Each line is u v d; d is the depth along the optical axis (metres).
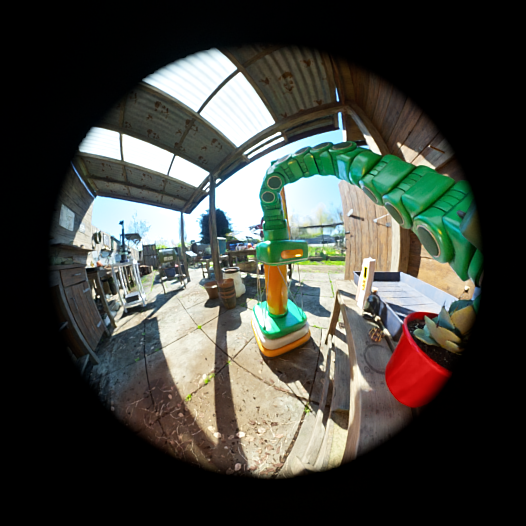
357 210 0.983
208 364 0.444
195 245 7.998
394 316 0.110
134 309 0.818
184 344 0.568
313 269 2.847
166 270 1.667
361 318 0.200
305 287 1.678
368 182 0.108
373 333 0.133
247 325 0.894
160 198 1.512
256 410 0.194
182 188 1.457
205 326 0.842
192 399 0.187
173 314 0.962
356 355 0.110
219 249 3.716
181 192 1.582
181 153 0.701
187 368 0.370
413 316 0.056
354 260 1.203
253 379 0.374
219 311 1.136
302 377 0.356
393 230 0.345
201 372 0.372
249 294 1.621
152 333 0.560
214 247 1.285
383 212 0.582
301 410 0.174
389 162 0.059
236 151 0.819
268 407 0.210
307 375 0.361
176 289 1.842
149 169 0.682
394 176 0.059
